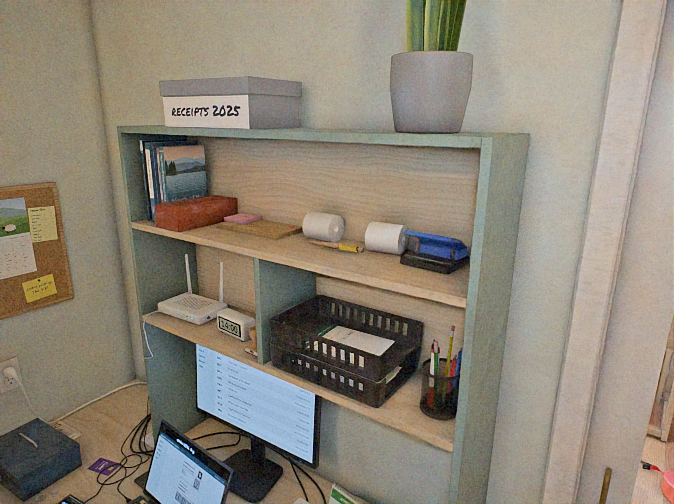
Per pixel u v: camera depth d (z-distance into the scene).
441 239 0.915
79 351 1.828
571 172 0.881
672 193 0.833
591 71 0.827
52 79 1.591
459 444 0.871
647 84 0.779
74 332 1.799
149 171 1.306
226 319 1.290
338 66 1.122
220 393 1.492
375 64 1.065
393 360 1.047
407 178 1.052
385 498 1.347
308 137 0.916
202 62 1.385
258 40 1.245
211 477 1.218
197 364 1.533
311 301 1.243
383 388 0.981
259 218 1.326
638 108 0.791
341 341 1.125
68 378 1.810
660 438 2.766
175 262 1.505
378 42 1.048
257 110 1.039
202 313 1.370
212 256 1.518
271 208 1.317
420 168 1.028
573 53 0.837
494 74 0.922
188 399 1.647
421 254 0.997
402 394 1.036
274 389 1.354
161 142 1.312
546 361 0.988
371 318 1.198
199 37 1.370
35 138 1.578
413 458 1.255
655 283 0.879
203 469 1.240
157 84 1.528
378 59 1.058
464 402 0.845
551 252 0.934
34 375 1.704
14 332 1.625
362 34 1.067
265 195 1.319
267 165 1.290
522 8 0.868
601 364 0.966
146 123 1.609
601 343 0.917
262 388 1.381
